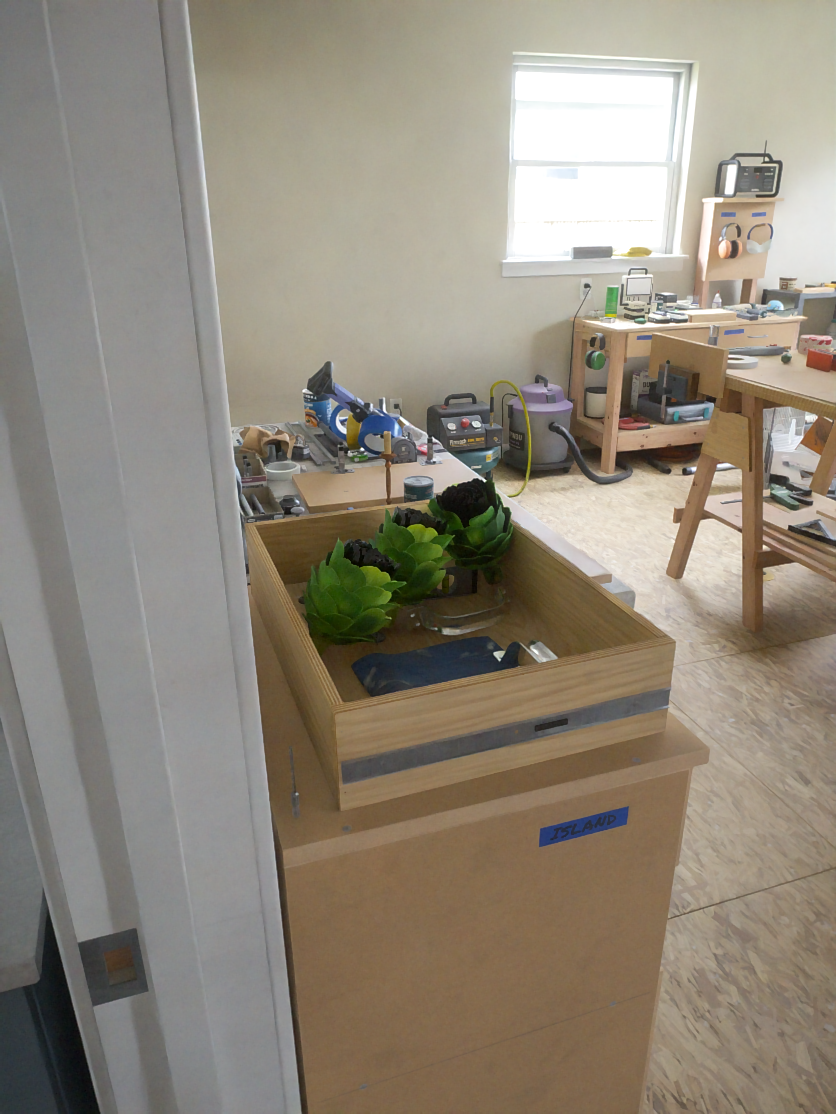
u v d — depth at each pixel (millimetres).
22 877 711
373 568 918
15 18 342
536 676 775
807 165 4841
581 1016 938
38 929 663
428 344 4507
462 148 4178
